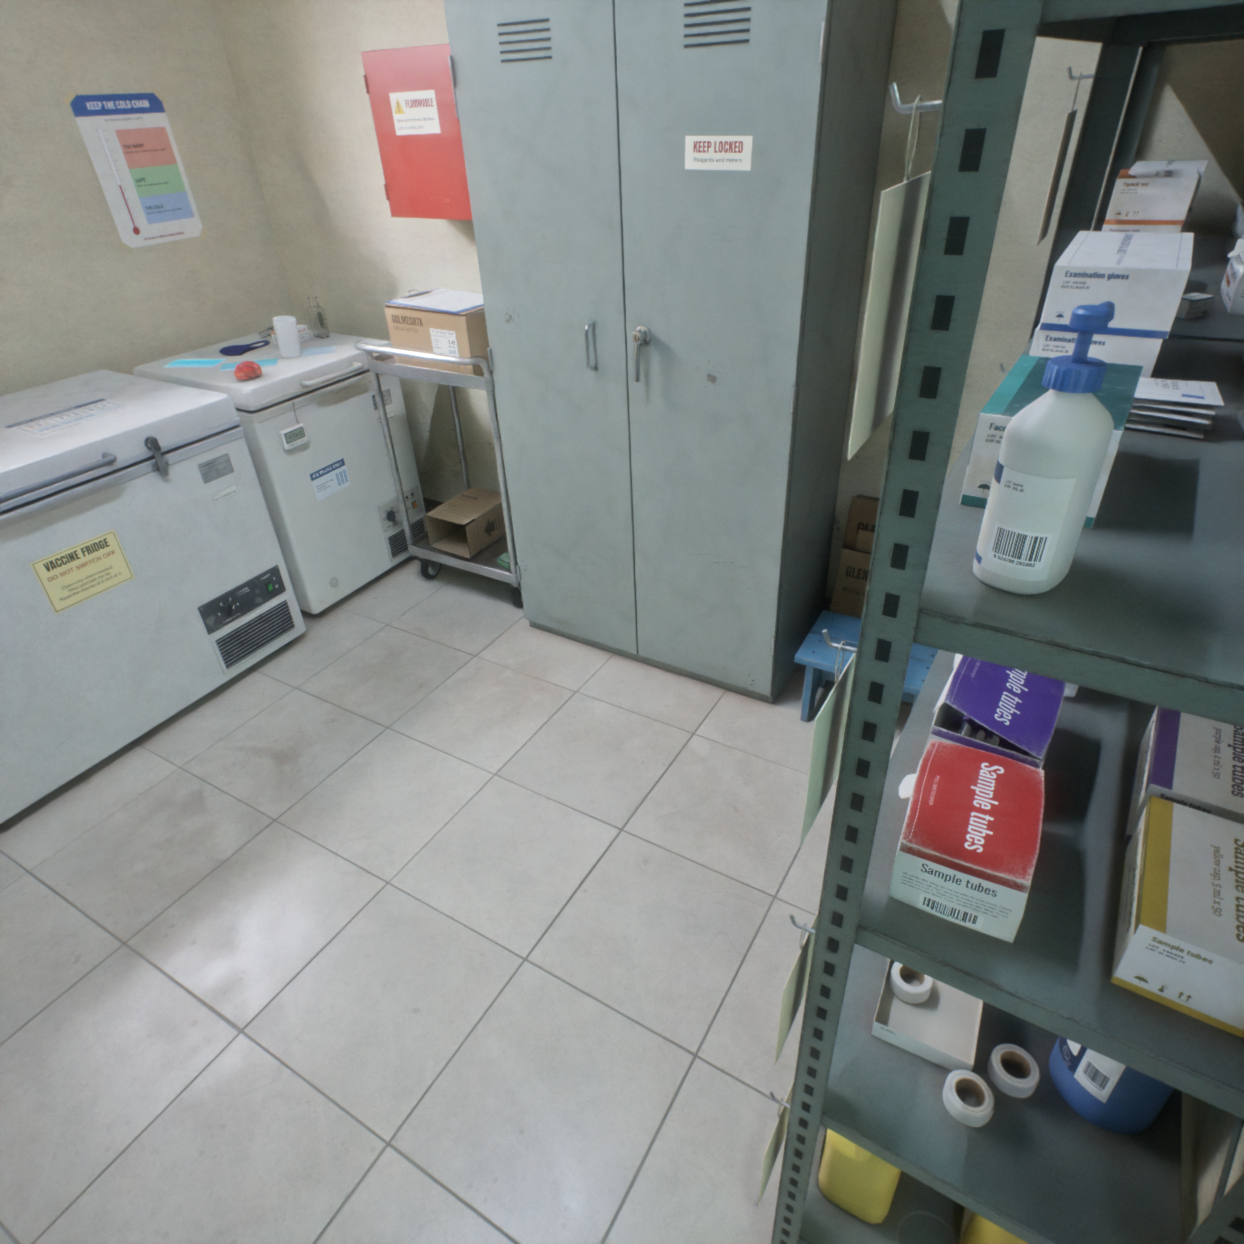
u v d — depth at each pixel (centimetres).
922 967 74.1
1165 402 79.5
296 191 291.0
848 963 78.7
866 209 191.7
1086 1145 91.5
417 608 289.0
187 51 266.6
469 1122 142.8
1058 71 166.6
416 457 328.3
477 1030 156.7
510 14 173.4
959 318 45.3
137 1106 148.2
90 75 245.3
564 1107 144.2
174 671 234.6
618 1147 138.4
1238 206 156.1
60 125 241.9
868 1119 94.6
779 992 160.4
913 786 79.3
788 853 189.1
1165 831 73.3
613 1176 134.8
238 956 173.0
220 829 203.9
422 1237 129.0
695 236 175.9
